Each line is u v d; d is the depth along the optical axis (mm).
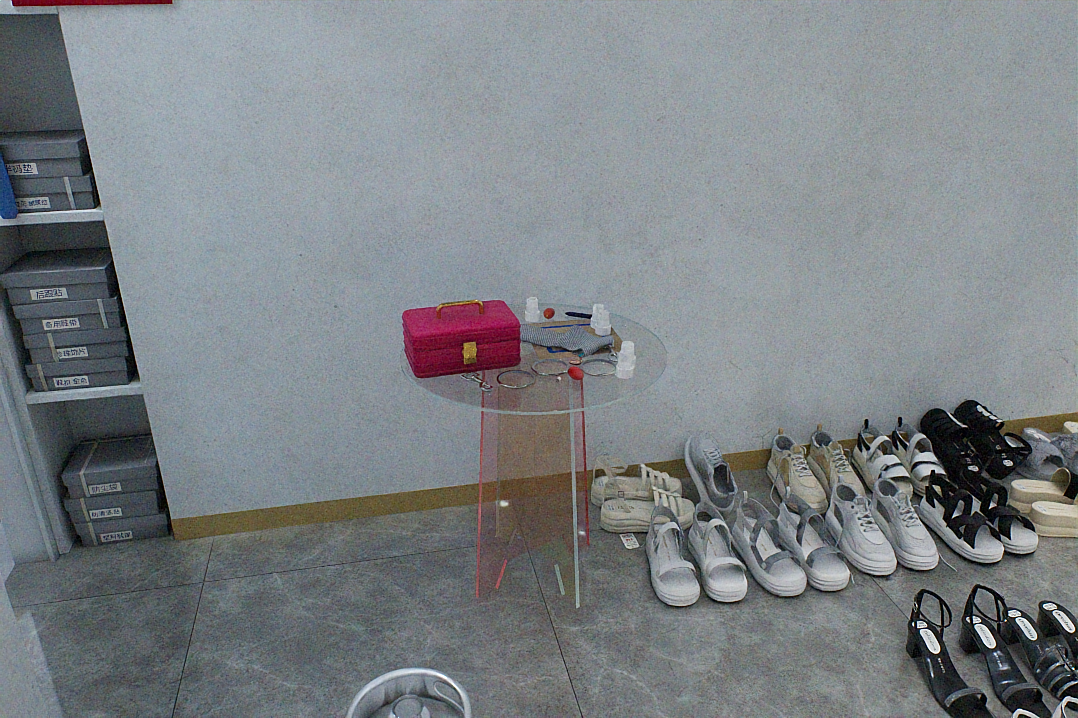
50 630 1884
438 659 1796
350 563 2095
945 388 2517
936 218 2270
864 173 2170
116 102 1746
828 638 1846
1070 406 2652
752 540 2035
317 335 2042
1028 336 2502
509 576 2046
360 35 1790
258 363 2040
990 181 2258
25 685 1074
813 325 2328
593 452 2348
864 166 2162
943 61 2090
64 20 1668
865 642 1835
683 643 1835
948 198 2253
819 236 2218
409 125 1887
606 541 2171
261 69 1777
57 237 2035
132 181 1814
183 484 2128
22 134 1864
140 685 1734
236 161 1842
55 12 1659
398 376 2131
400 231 1980
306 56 1785
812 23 1983
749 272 2218
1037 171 2276
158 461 2090
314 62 1793
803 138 2096
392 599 1972
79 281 1889
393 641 1846
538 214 2034
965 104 2150
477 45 1847
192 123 1792
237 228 1900
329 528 2230
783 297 2271
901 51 2057
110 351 1973
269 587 2014
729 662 1783
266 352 2033
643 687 1721
